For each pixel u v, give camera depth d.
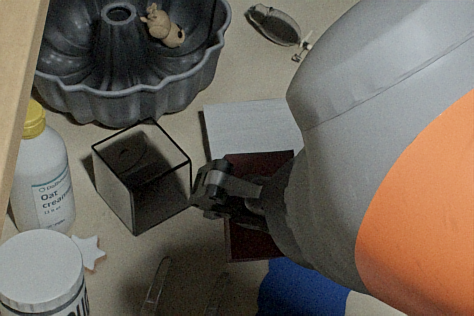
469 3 0.431
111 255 1.089
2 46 0.598
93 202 1.135
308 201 0.511
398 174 0.413
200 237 1.108
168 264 1.083
